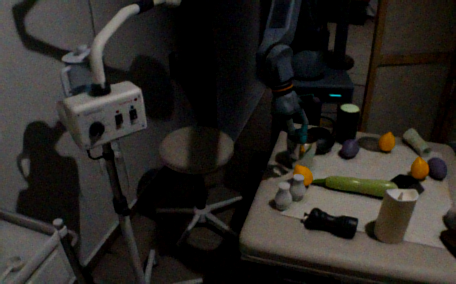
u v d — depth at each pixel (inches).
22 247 30.68
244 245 37.08
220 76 92.26
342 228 35.63
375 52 53.34
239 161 97.18
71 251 33.45
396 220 33.33
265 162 78.68
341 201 40.93
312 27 50.39
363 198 41.20
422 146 47.51
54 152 53.51
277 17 37.22
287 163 47.86
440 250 33.87
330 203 40.72
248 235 37.25
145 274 61.61
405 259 33.28
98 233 67.95
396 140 51.90
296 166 42.59
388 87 57.54
